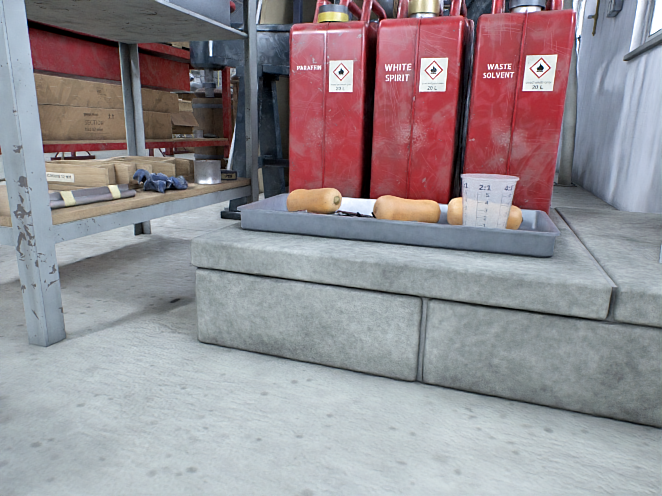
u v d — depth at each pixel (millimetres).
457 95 897
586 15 4086
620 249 769
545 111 848
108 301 1007
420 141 932
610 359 609
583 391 629
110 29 1273
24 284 778
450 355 678
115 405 634
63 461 528
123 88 1499
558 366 632
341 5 949
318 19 970
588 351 616
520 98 857
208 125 4195
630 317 586
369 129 1030
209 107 4149
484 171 906
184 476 509
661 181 1879
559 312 609
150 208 1011
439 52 884
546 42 824
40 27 2515
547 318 624
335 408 639
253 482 502
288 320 749
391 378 720
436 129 917
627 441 586
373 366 718
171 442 563
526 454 557
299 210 848
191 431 584
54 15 1126
